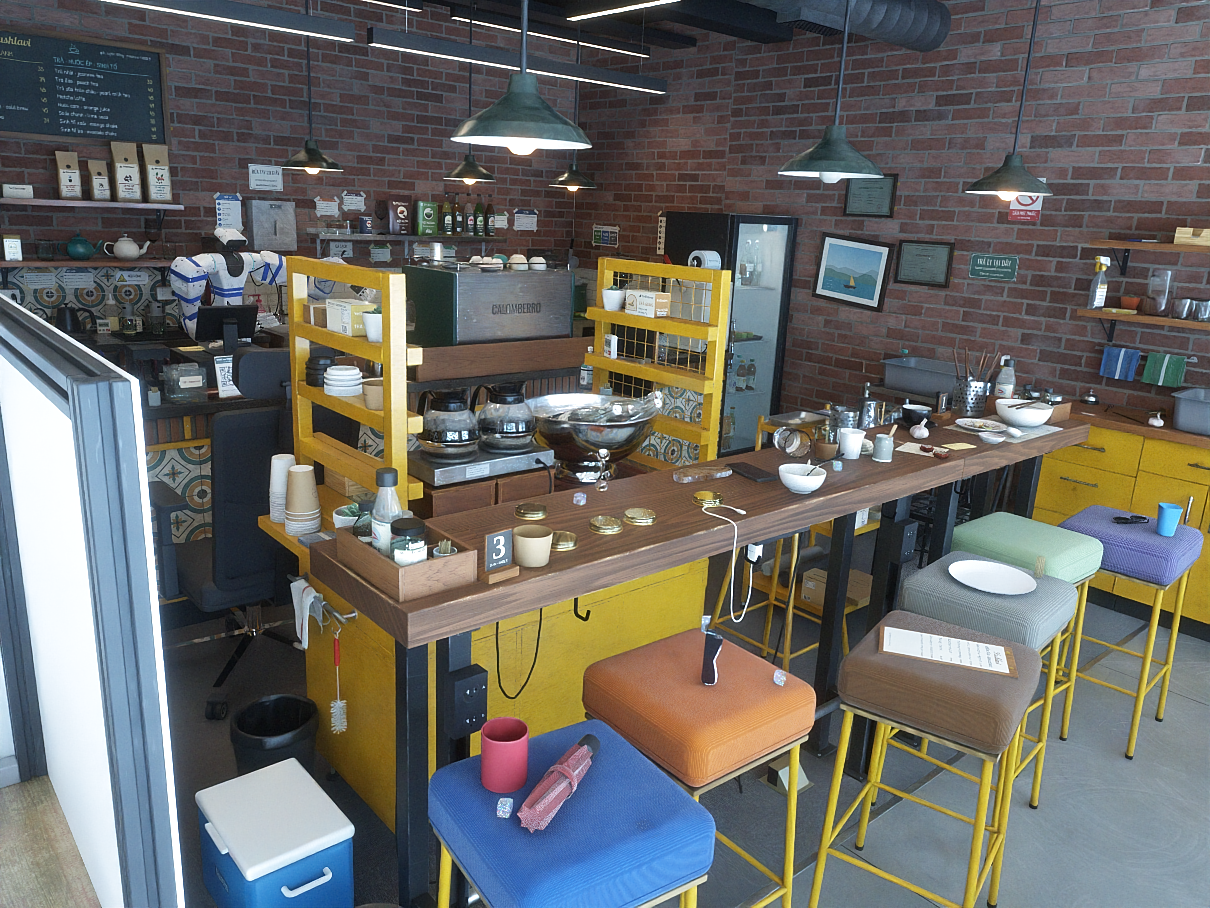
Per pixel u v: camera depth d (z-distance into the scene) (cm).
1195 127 403.1
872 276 532.5
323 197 594.7
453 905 183.0
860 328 545.8
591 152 706.0
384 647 223.9
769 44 567.5
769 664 201.5
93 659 106.7
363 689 237.0
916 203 507.7
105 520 76.2
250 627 329.0
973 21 470.4
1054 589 251.4
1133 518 311.7
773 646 373.3
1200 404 383.6
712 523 199.5
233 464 275.0
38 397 111.9
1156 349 427.0
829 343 564.0
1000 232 474.5
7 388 131.8
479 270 437.9
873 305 534.6
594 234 715.9
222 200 553.8
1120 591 415.1
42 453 115.3
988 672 202.1
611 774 158.9
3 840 140.9
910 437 289.2
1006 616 237.2
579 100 708.6
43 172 491.0
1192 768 301.8
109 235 518.4
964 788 285.1
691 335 273.1
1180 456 389.1
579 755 157.3
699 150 622.6
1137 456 402.0
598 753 164.9
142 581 79.3
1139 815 276.0
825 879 242.8
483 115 157.4
